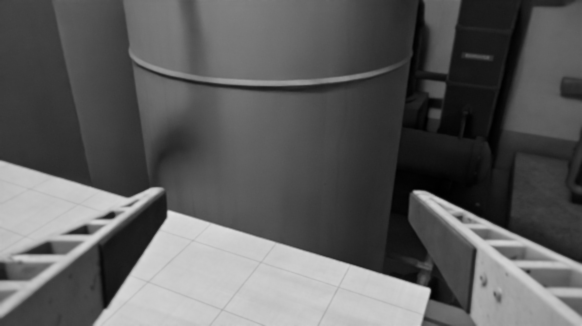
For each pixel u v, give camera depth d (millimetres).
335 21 614
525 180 2220
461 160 2023
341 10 610
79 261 92
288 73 630
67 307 88
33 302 76
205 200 745
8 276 90
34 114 814
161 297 298
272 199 720
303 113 660
